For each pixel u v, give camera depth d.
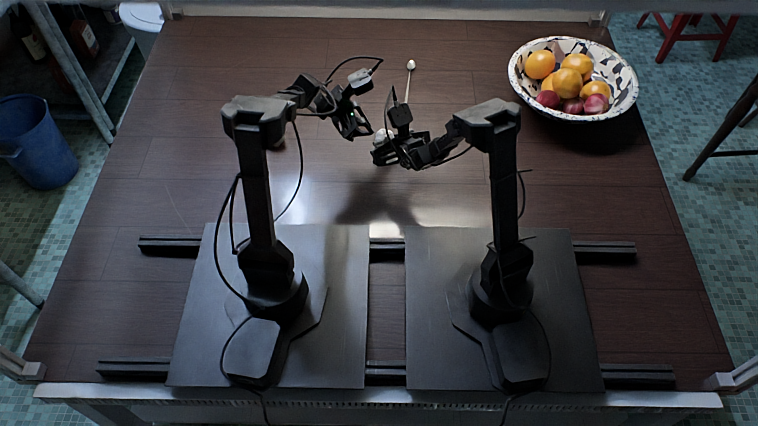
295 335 1.068
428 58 1.644
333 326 1.089
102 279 1.188
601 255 1.223
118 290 1.173
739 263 2.111
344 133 1.205
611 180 1.368
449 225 1.282
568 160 1.407
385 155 1.272
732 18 2.638
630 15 3.066
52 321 1.129
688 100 2.656
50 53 2.505
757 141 2.498
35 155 2.123
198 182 1.351
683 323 1.141
